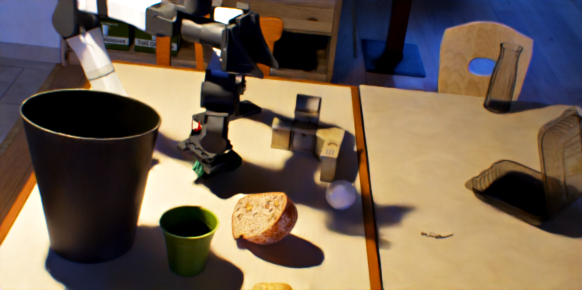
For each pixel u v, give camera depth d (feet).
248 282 5.599
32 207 6.104
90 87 7.933
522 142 7.956
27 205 6.120
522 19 18.912
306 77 14.376
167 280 5.531
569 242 6.529
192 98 7.942
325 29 13.865
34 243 5.737
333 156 6.741
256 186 6.675
